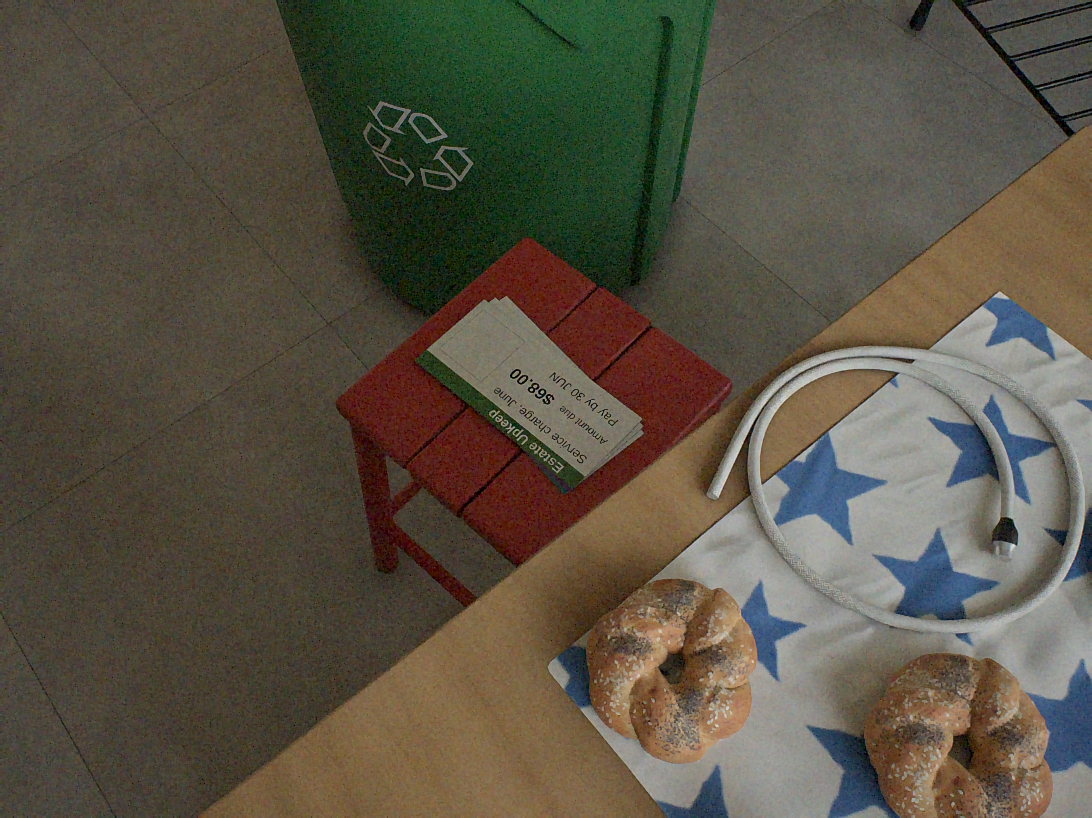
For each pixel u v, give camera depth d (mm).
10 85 1843
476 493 913
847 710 512
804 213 1643
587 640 533
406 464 934
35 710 1269
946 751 476
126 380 1514
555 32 1022
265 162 1731
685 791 494
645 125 1246
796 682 519
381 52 1075
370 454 1033
